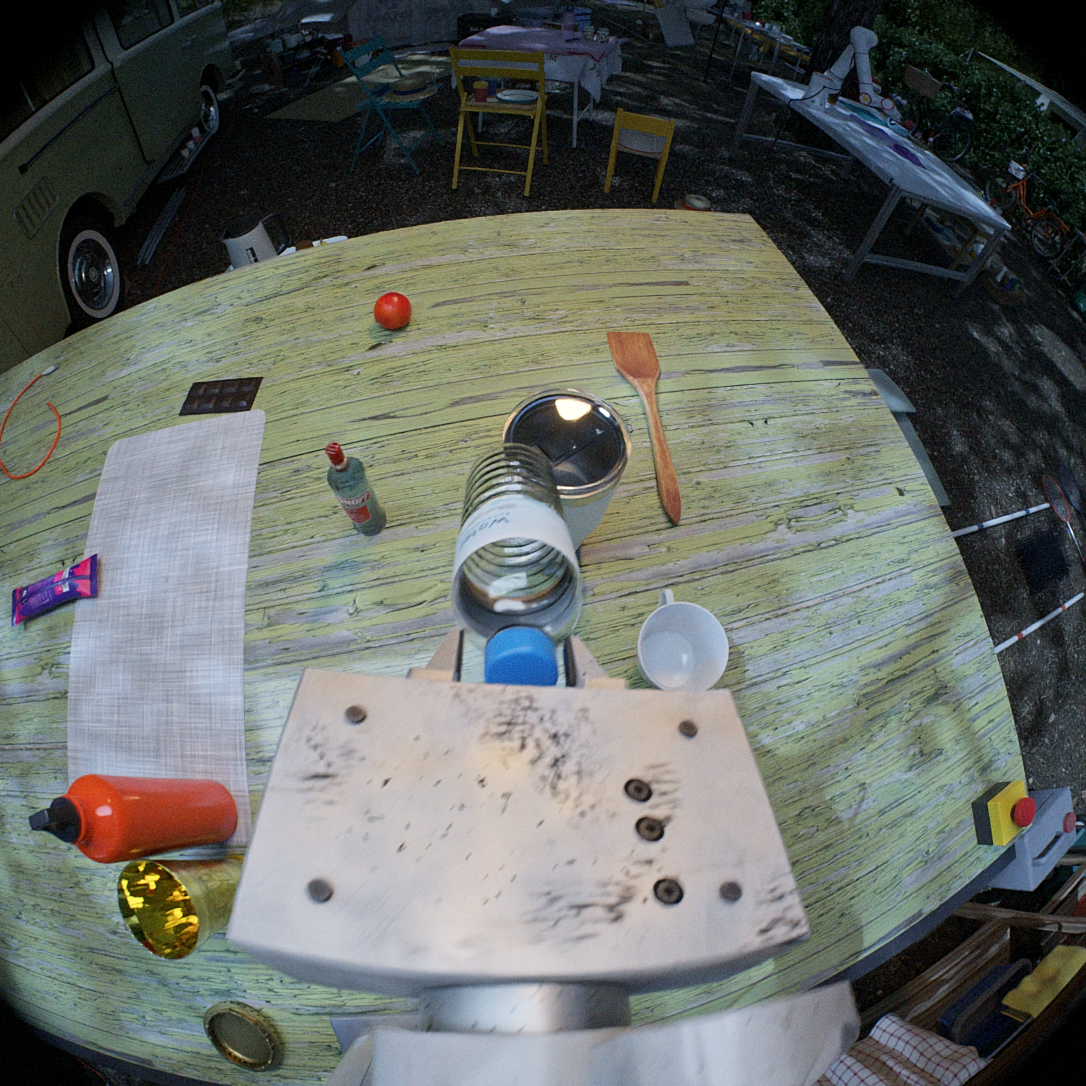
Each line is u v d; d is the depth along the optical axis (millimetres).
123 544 546
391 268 758
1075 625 1552
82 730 448
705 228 866
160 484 583
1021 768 495
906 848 460
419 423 638
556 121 2755
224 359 671
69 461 590
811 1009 51
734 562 591
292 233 2114
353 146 2535
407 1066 65
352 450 617
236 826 437
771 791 490
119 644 497
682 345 722
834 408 702
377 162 2422
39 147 871
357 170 2379
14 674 458
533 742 138
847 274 2164
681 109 3089
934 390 1985
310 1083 318
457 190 2278
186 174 2502
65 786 417
